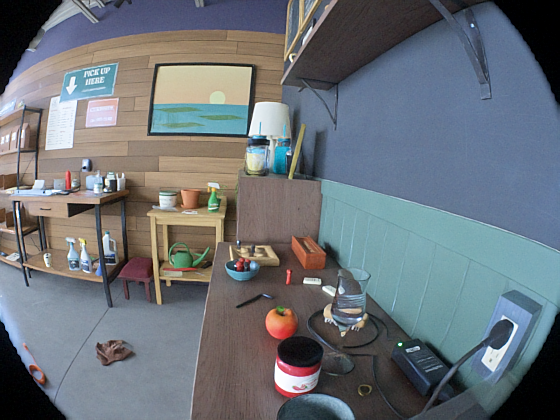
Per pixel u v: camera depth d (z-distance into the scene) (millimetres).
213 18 2050
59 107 1931
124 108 2082
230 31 2102
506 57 225
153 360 1346
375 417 276
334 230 973
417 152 502
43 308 1456
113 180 1980
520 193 250
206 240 2412
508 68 230
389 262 597
